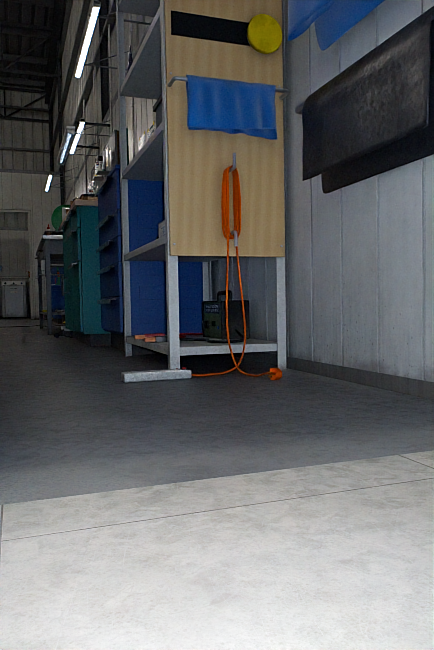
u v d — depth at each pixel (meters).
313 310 1.979
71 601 0.480
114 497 0.739
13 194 11.500
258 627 0.436
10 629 0.440
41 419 1.264
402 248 1.511
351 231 1.735
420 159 1.434
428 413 1.252
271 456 0.924
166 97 1.943
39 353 3.091
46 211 11.724
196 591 0.493
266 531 0.620
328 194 1.854
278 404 1.397
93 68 6.924
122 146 2.776
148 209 2.874
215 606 0.468
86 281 3.488
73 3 9.240
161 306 2.913
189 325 2.966
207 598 0.481
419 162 1.438
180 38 1.947
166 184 1.961
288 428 1.128
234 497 0.731
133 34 4.976
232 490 0.759
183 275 2.945
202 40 1.973
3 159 14.256
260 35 2.015
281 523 0.642
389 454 0.923
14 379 1.983
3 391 1.701
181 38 1.948
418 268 1.454
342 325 1.806
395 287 1.544
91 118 7.688
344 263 1.778
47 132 14.557
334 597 0.479
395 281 1.543
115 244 2.909
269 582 0.507
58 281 8.016
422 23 1.244
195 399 1.494
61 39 10.617
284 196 2.153
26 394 1.634
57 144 13.159
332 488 0.759
